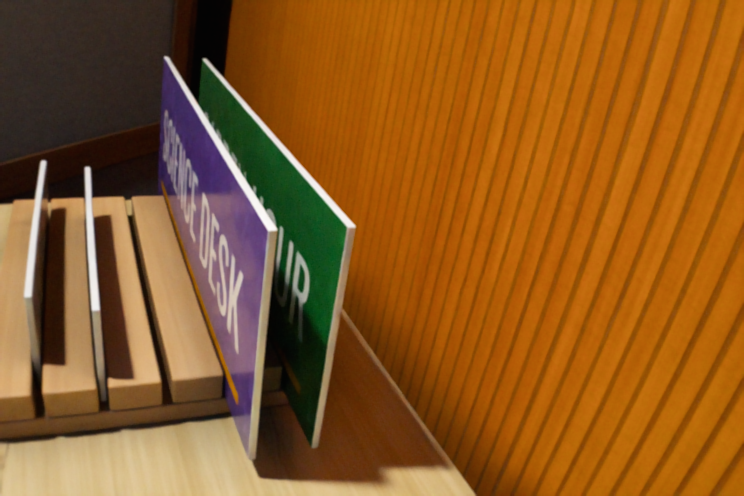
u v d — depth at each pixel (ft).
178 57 3.013
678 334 0.891
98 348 1.159
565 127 1.096
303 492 1.184
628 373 0.984
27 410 1.110
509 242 1.261
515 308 1.252
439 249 1.505
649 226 0.937
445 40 1.431
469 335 1.405
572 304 1.103
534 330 1.201
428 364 1.575
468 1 1.338
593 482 1.057
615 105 0.985
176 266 1.650
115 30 2.592
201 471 1.179
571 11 1.057
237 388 1.201
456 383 1.461
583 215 1.069
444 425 1.516
